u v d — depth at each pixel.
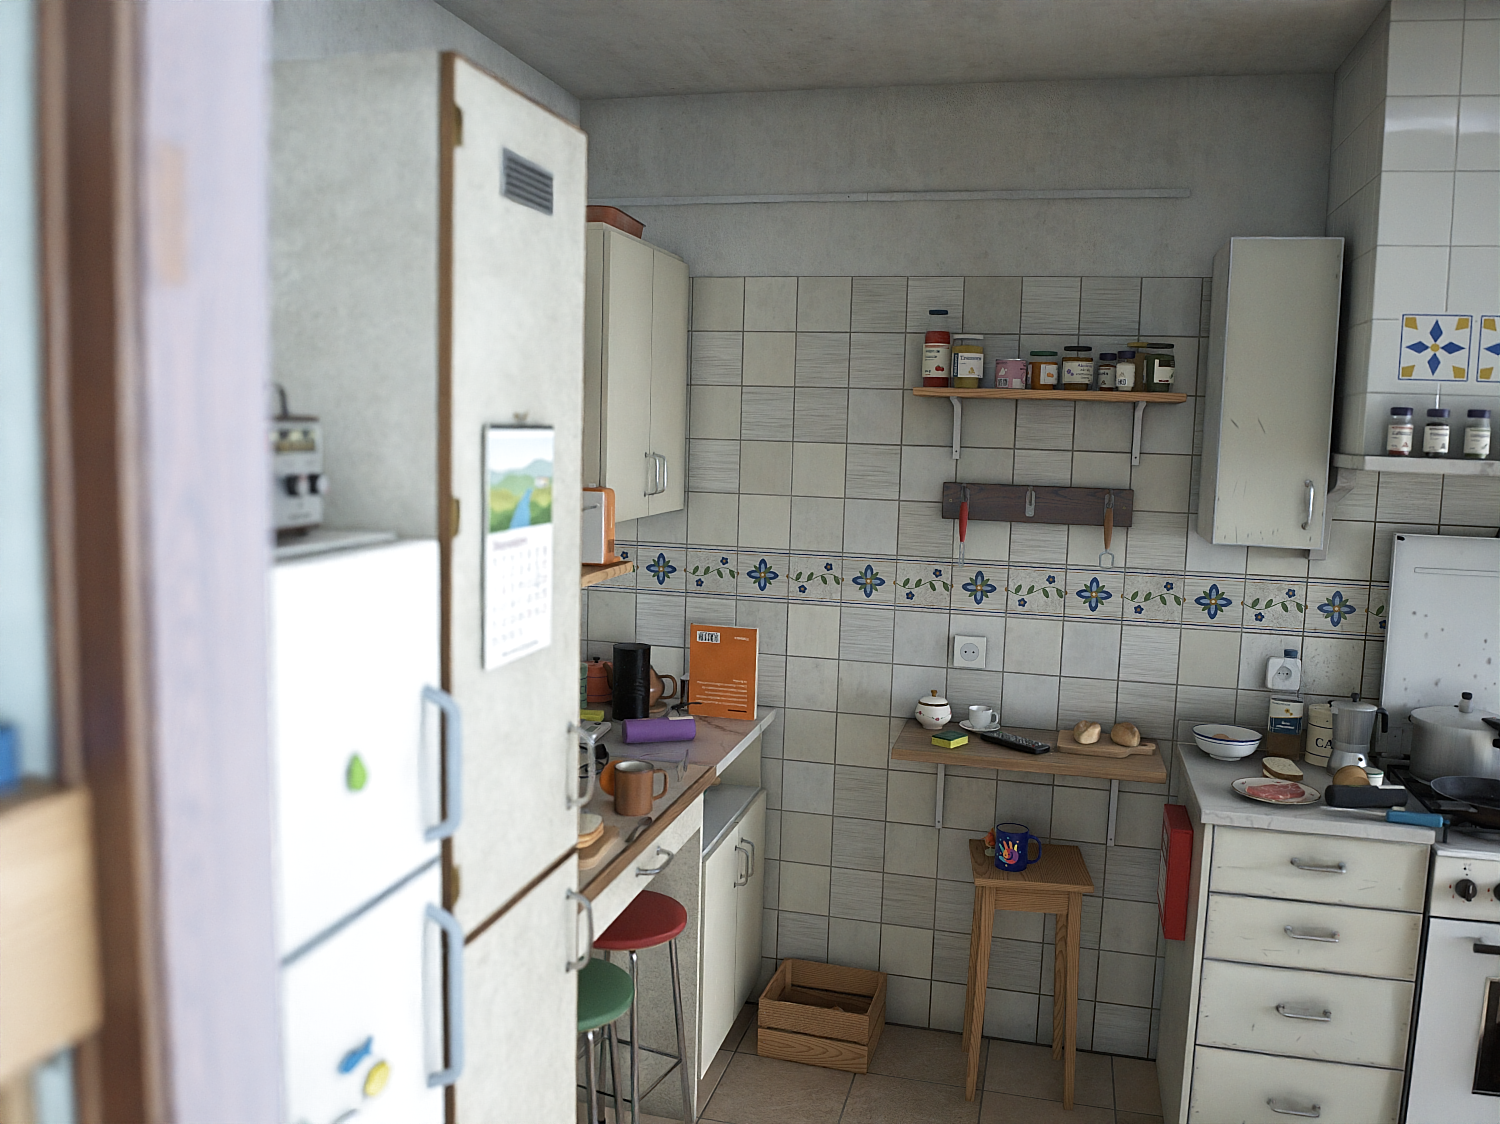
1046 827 3.250
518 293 1.674
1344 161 2.740
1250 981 2.591
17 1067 0.737
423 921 1.512
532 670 1.789
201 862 0.827
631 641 3.504
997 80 3.080
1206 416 2.980
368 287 1.517
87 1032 0.803
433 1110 1.559
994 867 3.027
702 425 3.385
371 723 1.372
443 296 1.493
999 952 3.318
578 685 1.967
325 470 1.559
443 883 1.577
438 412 1.511
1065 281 3.098
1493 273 2.366
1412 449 2.437
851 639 3.337
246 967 0.880
